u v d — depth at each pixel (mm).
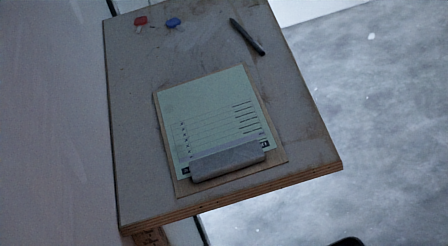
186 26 1334
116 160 1095
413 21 2849
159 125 1134
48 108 821
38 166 713
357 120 2499
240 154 1013
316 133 1032
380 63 2703
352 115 2524
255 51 1221
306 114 1067
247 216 2289
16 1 827
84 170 901
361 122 2486
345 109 2557
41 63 851
